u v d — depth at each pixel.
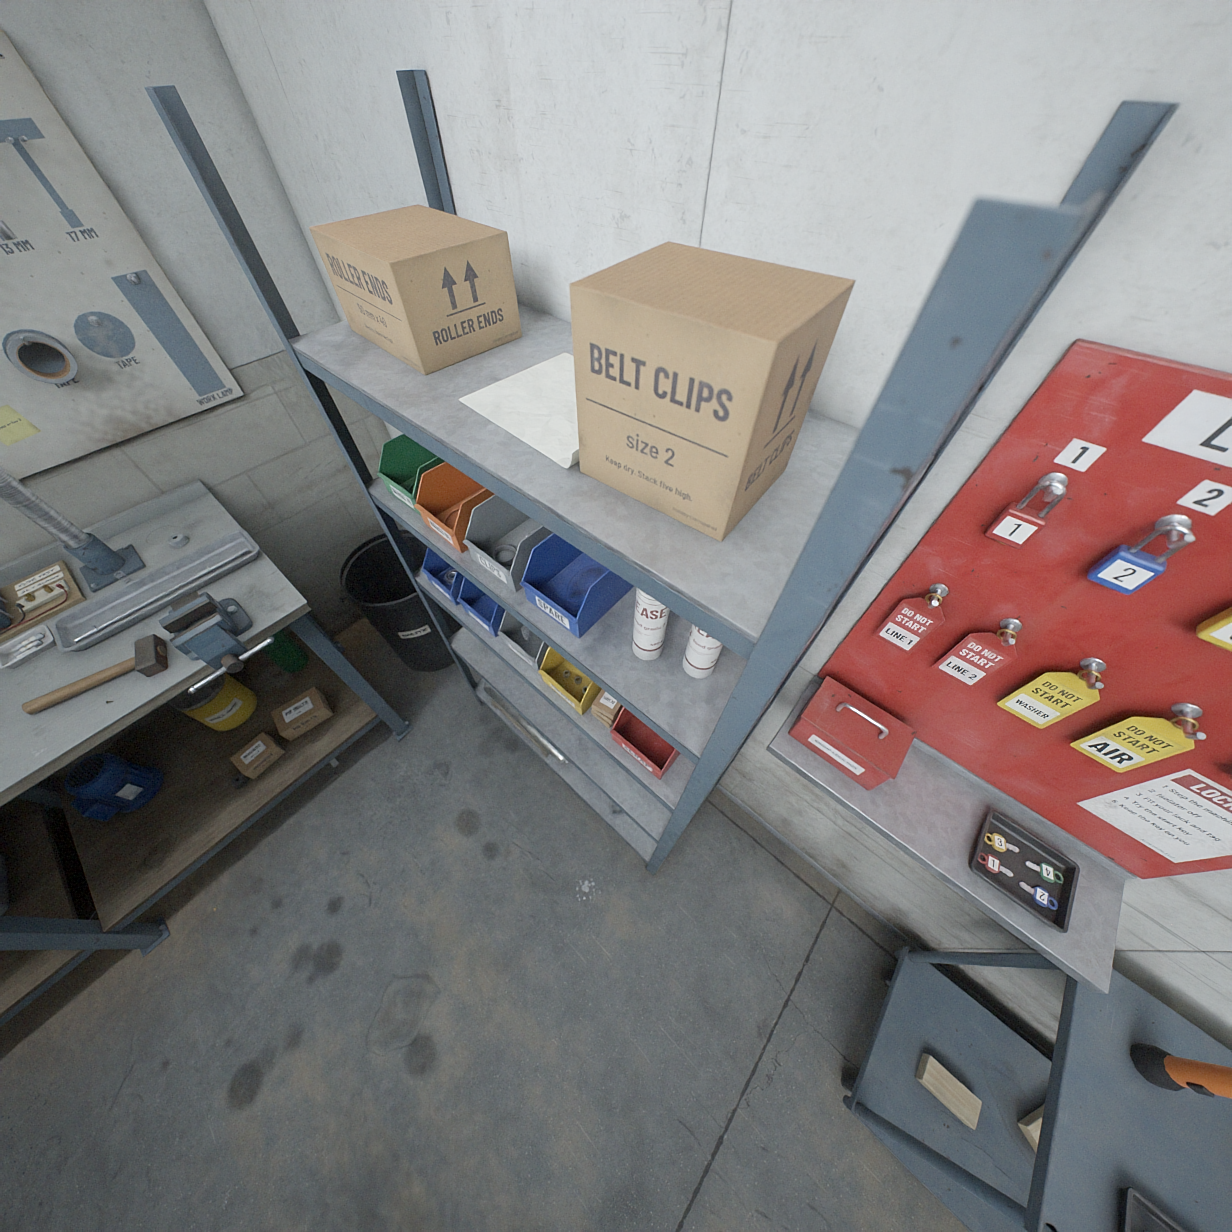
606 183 0.645
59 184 0.985
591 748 1.344
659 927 1.476
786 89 0.464
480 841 1.639
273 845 1.639
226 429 1.449
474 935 1.469
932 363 0.197
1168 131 0.338
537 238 0.783
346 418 1.709
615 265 0.422
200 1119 1.227
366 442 1.815
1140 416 0.425
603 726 1.013
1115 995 0.768
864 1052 1.291
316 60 0.885
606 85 0.572
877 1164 1.164
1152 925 0.772
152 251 1.144
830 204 0.494
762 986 1.383
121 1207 1.137
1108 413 0.438
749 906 1.509
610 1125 1.211
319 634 1.320
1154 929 0.774
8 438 1.115
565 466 0.558
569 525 0.506
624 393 0.431
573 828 1.662
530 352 0.758
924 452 0.220
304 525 1.802
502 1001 1.369
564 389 0.678
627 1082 1.260
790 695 1.076
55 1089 1.265
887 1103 1.096
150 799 1.524
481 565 0.886
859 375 0.574
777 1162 1.169
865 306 0.527
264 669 1.834
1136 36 0.325
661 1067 1.278
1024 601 0.591
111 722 0.991
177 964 1.433
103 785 1.392
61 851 1.635
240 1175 1.166
